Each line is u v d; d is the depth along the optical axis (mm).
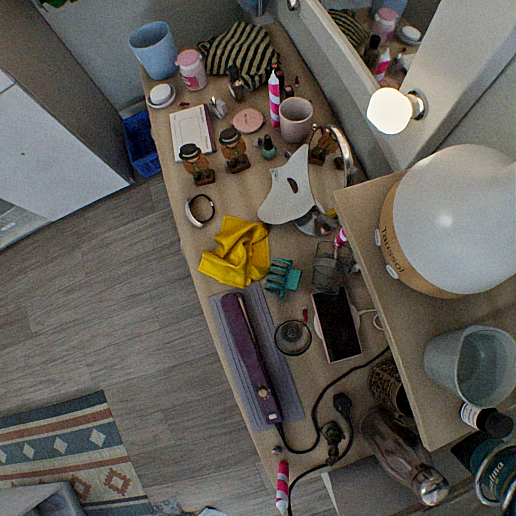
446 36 240
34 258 1431
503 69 228
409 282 255
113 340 1370
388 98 314
